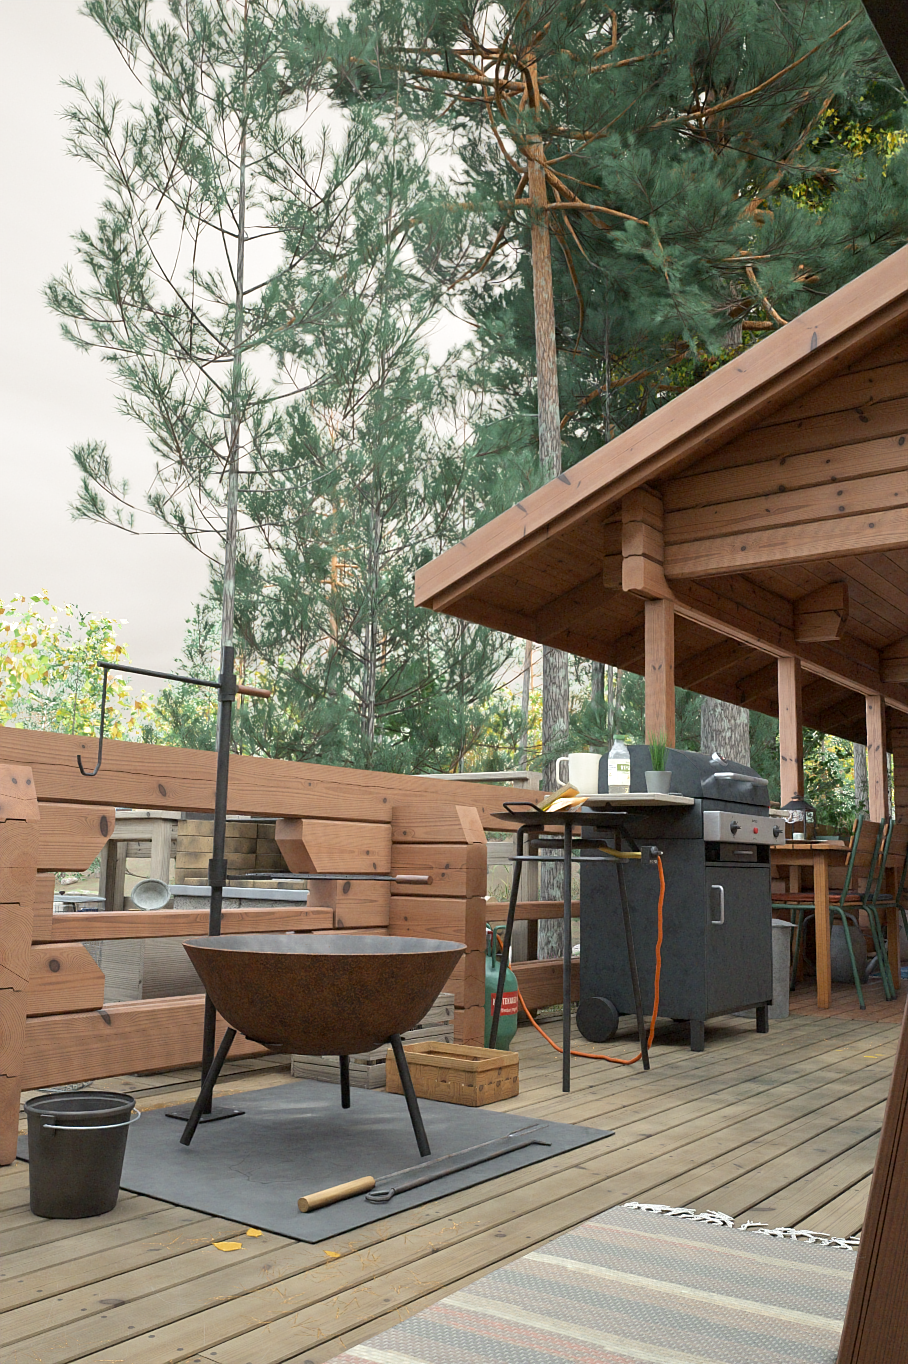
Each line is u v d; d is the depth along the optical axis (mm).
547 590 6320
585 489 5222
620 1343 1432
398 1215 1964
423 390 6693
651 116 10307
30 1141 1937
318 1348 1417
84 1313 1510
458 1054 3135
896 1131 953
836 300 4633
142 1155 2301
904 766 9593
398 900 3656
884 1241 946
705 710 12085
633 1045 3913
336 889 3481
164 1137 2455
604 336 11450
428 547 9604
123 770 2876
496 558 5540
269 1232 1861
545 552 5896
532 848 4630
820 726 10347
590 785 3931
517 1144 2420
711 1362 1381
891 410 4967
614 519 5727
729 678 8706
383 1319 1512
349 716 7466
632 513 5410
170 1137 2456
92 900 3038
